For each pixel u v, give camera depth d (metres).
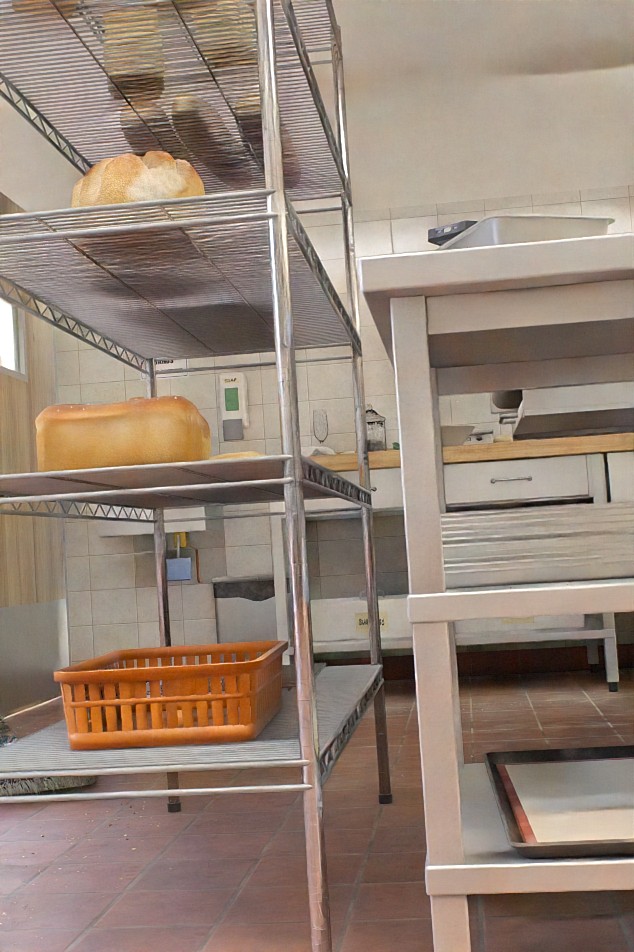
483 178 5.172
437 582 1.370
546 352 1.885
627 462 4.281
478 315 1.391
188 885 2.090
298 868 2.156
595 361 1.946
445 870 1.348
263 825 2.515
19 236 1.588
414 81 5.230
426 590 1.371
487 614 1.358
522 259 1.339
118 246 1.778
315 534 5.172
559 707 3.975
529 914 1.810
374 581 2.683
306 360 2.743
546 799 1.629
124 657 2.061
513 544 1.468
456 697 1.932
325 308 2.324
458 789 1.356
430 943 1.706
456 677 1.934
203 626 5.207
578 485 4.296
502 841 1.444
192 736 1.685
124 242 1.759
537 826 1.480
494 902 1.880
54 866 2.283
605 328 1.699
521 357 1.921
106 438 1.618
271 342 2.662
